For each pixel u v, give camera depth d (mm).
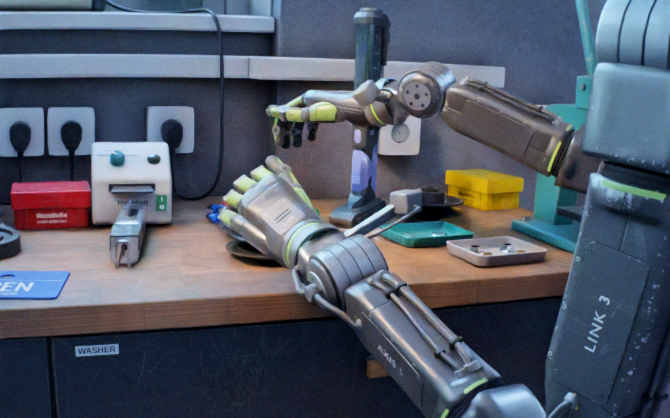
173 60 1404
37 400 872
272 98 1516
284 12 1453
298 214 846
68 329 854
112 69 1369
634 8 484
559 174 979
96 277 961
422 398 664
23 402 867
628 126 485
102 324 867
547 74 1675
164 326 892
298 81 1489
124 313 873
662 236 483
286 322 962
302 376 983
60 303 854
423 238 1170
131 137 1460
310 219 832
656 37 467
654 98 469
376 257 752
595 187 522
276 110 1134
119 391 905
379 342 700
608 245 516
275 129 1165
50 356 888
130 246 1026
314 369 987
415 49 1558
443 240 1187
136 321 880
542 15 1643
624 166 497
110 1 1546
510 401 608
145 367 910
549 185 1296
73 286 919
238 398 959
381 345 699
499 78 1572
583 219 533
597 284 521
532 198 1722
